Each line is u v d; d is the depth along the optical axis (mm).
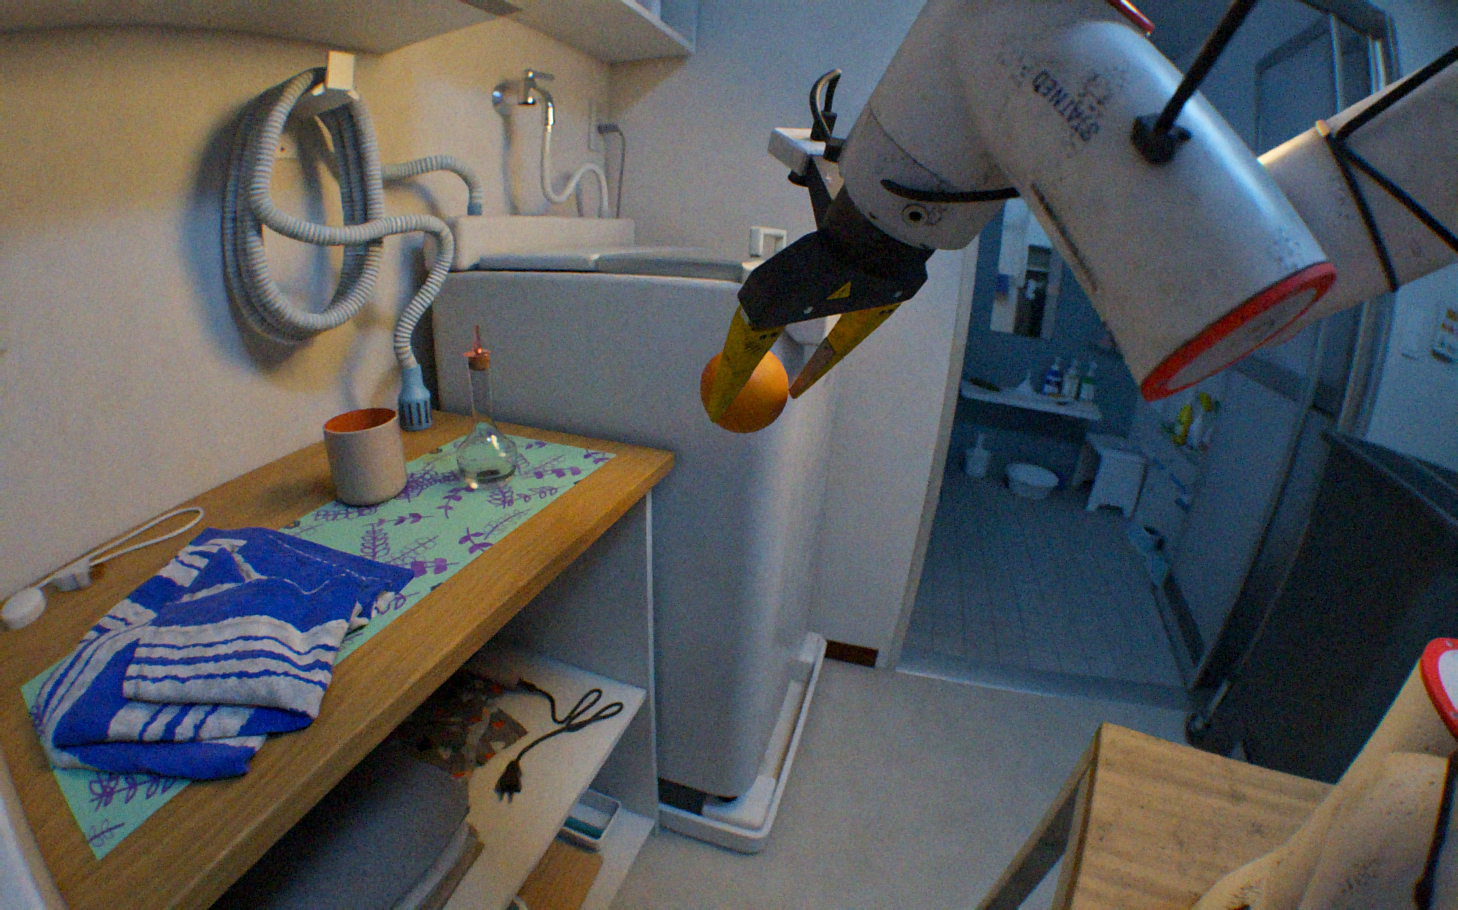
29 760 144
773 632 797
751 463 675
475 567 432
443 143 770
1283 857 151
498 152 896
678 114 1148
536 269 718
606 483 593
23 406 273
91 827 137
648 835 916
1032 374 2604
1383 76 531
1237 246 104
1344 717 542
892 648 1424
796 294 282
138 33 277
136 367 401
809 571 1125
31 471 288
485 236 759
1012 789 1052
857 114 1036
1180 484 1791
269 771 221
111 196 324
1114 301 144
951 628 1616
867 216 248
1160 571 1776
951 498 2484
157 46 306
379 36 534
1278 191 103
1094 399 2529
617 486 588
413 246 771
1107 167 130
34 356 279
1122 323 144
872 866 907
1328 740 565
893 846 947
